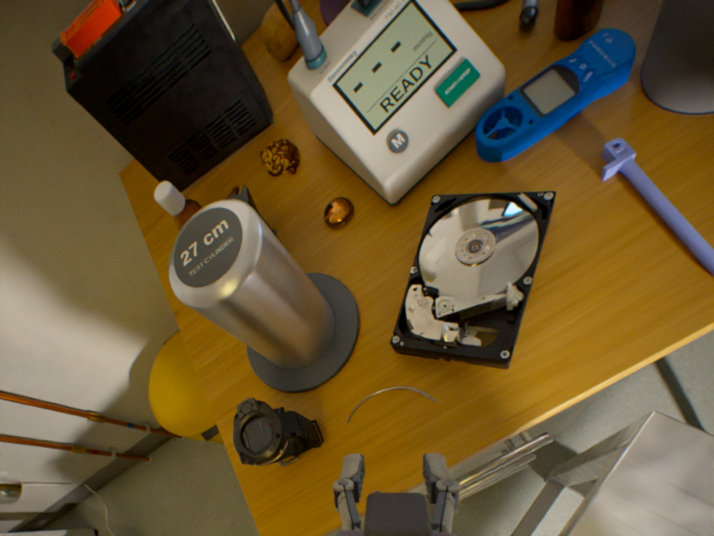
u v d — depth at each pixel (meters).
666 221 0.303
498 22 0.395
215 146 0.501
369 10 0.359
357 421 0.386
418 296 0.358
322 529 0.382
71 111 0.551
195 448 1.410
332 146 0.421
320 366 0.403
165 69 0.415
